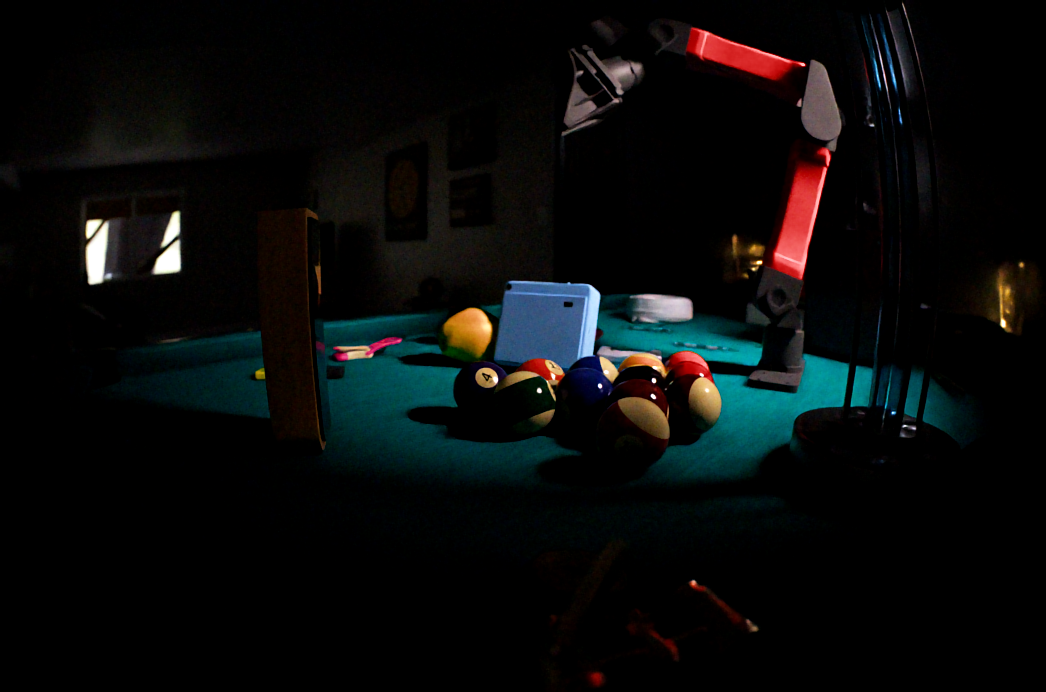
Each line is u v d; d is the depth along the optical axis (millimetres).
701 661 150
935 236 261
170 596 184
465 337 681
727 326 1113
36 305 3266
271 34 1977
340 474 352
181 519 259
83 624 140
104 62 1491
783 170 4367
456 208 3488
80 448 338
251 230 5841
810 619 174
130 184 4529
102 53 1395
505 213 3184
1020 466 107
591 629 193
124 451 349
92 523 228
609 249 3217
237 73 2199
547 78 2740
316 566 235
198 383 592
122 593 174
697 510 295
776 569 220
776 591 201
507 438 434
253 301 6028
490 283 3384
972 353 779
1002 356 739
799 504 285
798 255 580
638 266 3589
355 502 311
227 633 170
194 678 136
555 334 641
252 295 6005
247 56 2000
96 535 216
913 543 209
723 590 210
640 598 213
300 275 348
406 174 3924
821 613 176
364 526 281
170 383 586
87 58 1370
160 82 1999
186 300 5361
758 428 437
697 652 155
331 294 5411
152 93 2117
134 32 1456
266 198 5901
